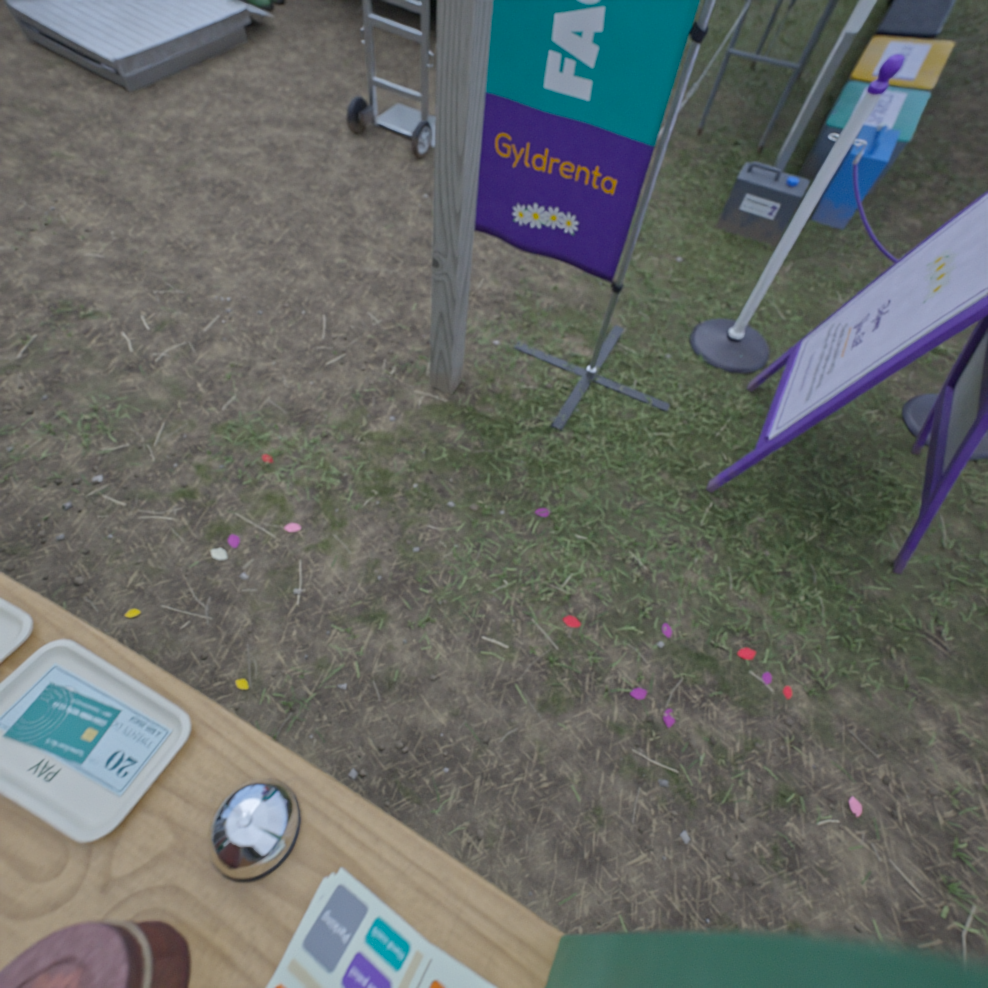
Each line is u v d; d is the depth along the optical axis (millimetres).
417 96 3023
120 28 3319
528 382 2281
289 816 597
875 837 1495
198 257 2540
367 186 2948
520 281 2617
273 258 2579
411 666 1627
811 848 1467
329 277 2539
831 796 1534
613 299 2033
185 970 546
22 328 2227
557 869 1395
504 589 1777
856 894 1429
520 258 2720
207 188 2825
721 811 1491
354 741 1513
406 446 2058
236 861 570
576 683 1636
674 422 2211
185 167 2904
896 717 1660
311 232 2704
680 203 3071
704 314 2585
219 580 1729
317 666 1610
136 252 2524
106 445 1965
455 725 1551
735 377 2376
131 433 2000
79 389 2089
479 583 1782
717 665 1698
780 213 2794
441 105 1484
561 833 1435
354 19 4007
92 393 2083
